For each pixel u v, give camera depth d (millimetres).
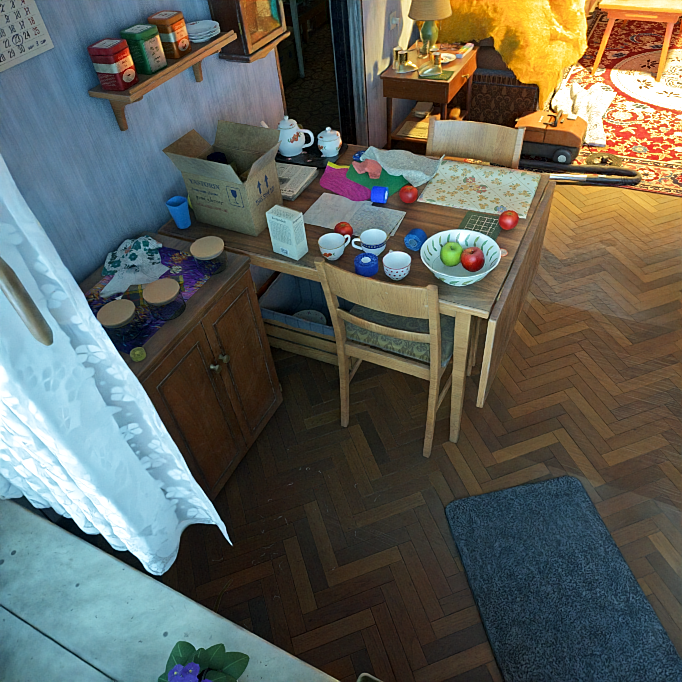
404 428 2198
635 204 3122
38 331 543
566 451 2067
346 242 1782
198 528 1975
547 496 1929
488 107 3719
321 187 2090
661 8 3854
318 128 4141
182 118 1987
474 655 1621
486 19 3369
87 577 962
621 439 2080
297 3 4588
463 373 1840
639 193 3194
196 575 1857
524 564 1773
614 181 3256
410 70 3234
